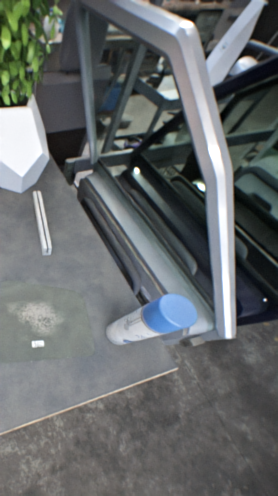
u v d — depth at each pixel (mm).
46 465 992
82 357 414
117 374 400
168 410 1118
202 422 1095
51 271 513
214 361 1250
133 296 485
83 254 541
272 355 1277
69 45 768
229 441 1058
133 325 319
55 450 1021
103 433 1060
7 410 366
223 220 357
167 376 1201
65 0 2411
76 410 1106
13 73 404
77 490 952
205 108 297
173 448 1037
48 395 380
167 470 995
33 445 1028
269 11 3078
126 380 396
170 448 1037
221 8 2439
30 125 477
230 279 419
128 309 468
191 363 1241
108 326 435
